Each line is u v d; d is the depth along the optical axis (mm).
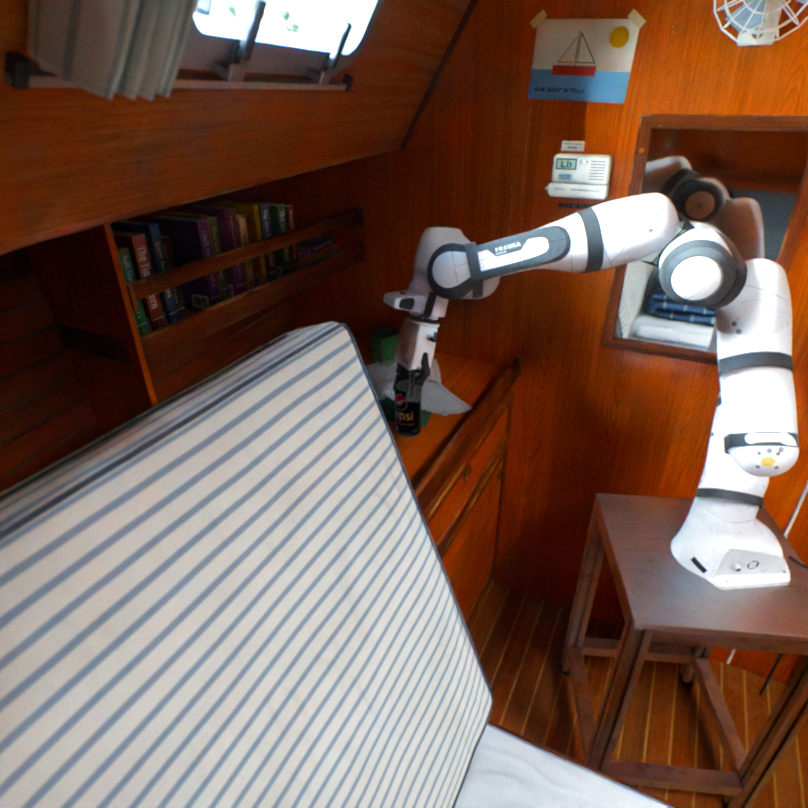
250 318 1614
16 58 380
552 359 1487
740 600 1056
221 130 676
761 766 1188
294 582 559
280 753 517
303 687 551
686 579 1105
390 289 1621
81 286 963
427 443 1215
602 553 1393
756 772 1201
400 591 710
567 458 1604
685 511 1285
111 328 978
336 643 598
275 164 860
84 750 376
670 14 1052
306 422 604
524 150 1284
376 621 660
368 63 932
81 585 391
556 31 1149
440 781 735
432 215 1459
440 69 1282
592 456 1563
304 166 963
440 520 1177
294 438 584
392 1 866
